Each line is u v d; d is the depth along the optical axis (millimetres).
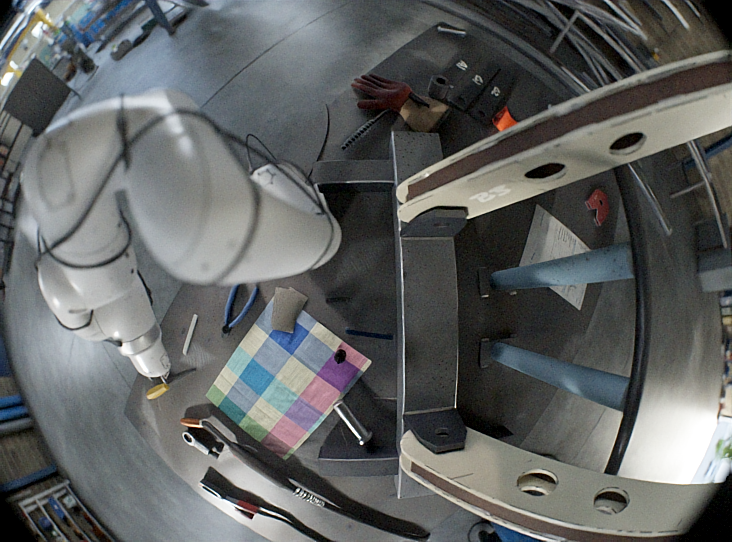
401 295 488
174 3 1449
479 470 243
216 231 110
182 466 467
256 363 531
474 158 275
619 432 132
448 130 628
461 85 661
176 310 550
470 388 519
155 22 1958
